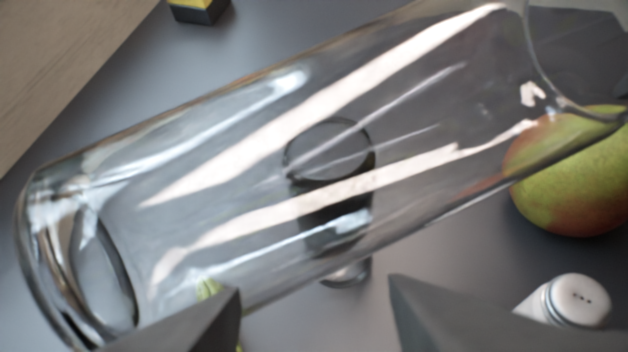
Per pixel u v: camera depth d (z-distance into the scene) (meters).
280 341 0.410
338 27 0.655
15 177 0.560
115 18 0.768
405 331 0.083
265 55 0.638
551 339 0.056
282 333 0.414
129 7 0.791
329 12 0.678
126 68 0.656
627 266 0.414
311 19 0.673
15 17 0.609
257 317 0.425
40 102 0.675
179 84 0.624
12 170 0.567
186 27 0.697
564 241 0.434
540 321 0.062
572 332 0.057
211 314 0.082
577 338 0.055
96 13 0.729
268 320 0.422
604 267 0.415
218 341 0.081
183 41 0.678
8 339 0.440
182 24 0.702
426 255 0.441
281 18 0.683
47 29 0.656
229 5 0.717
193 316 0.081
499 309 0.069
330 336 0.407
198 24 0.697
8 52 0.612
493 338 0.058
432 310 0.072
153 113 0.597
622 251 0.422
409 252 0.445
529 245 0.435
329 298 0.428
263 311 0.428
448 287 0.421
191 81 0.625
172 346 0.066
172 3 0.682
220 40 0.669
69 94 0.719
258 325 0.420
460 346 0.056
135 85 0.633
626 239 0.428
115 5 0.761
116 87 0.635
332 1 0.693
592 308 0.292
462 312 0.069
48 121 0.695
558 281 0.305
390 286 0.099
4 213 0.529
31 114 0.666
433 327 0.064
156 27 0.705
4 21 0.597
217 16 0.694
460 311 0.070
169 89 0.620
